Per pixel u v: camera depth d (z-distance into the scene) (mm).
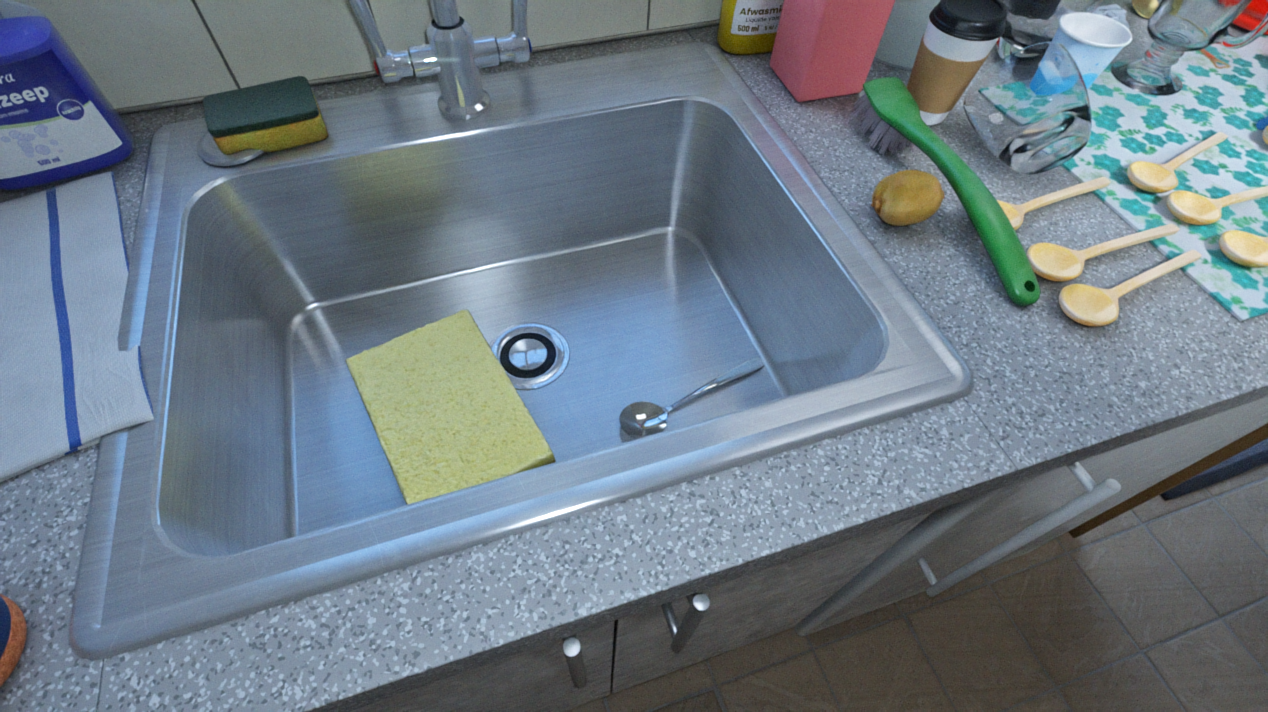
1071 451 416
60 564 359
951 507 631
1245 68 696
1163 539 1314
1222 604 1239
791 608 885
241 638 339
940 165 530
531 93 640
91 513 373
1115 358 461
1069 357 461
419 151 598
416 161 605
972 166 589
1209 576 1271
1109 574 1269
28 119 503
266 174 568
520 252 733
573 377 645
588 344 670
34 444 399
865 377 444
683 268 738
